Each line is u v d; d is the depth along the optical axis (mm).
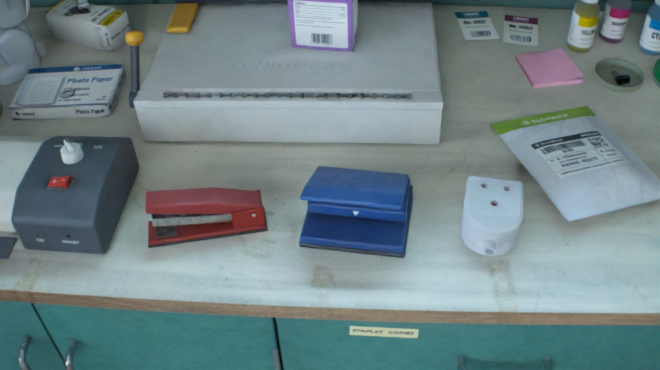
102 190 759
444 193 842
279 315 741
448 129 928
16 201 754
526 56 1037
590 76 1011
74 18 1071
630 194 807
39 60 1065
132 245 793
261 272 761
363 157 892
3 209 753
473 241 762
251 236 799
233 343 815
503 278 746
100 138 833
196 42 968
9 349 869
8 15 973
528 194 837
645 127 924
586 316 714
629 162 843
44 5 1218
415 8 1020
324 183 758
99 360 867
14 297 756
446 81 1006
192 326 796
